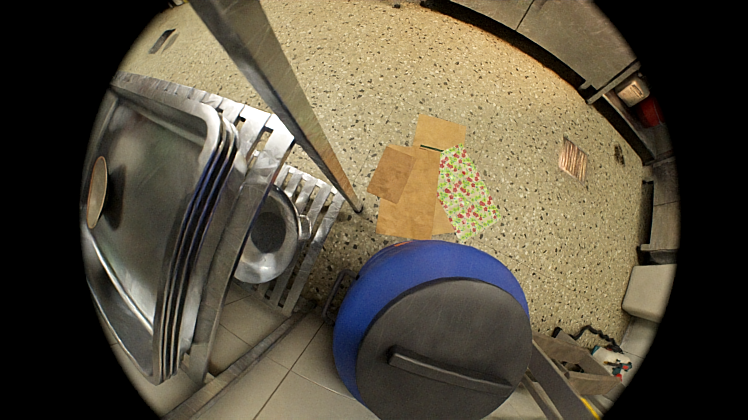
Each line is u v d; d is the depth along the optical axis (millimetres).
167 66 988
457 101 924
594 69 699
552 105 933
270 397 314
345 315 349
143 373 126
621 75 580
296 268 847
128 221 210
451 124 909
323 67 944
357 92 927
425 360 260
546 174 890
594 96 846
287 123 197
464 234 859
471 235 858
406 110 917
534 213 871
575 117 929
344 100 922
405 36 968
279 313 672
